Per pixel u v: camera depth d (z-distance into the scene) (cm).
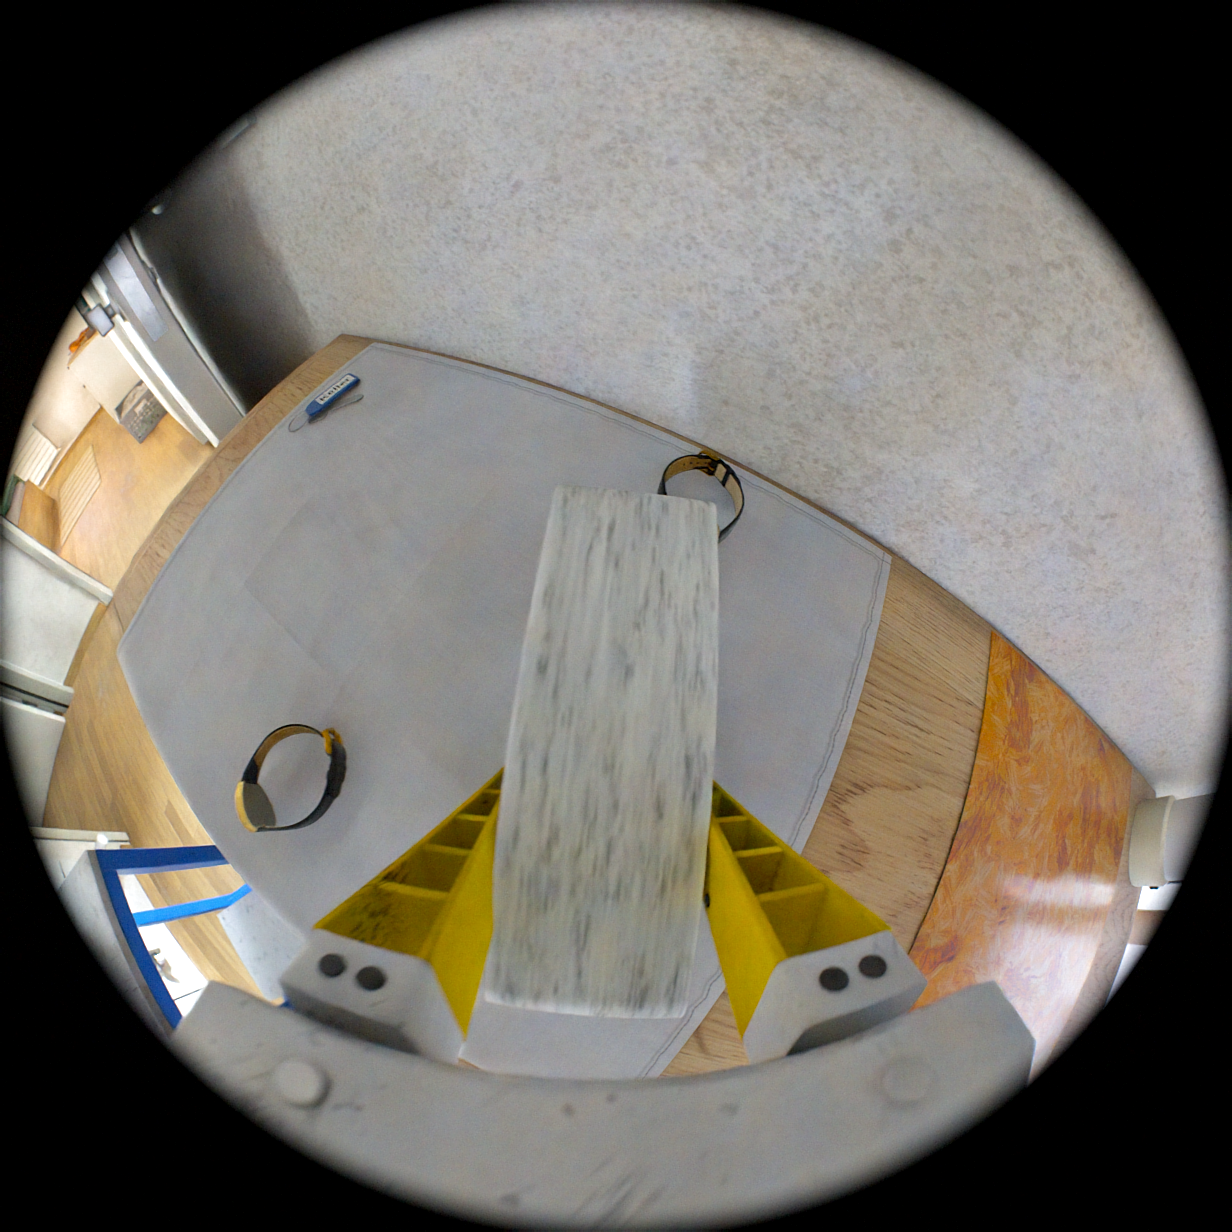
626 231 14.2
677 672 9.7
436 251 18.6
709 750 9.0
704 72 5.6
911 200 7.0
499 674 18.3
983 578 19.4
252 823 12.2
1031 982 10.8
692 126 8.2
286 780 15.3
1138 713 14.5
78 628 76.5
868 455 18.6
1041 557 15.2
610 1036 12.0
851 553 22.2
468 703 17.7
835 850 16.0
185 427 128.1
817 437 19.7
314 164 11.8
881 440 17.4
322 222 17.2
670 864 8.0
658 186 11.4
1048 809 16.1
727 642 19.6
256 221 17.0
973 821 16.2
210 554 19.7
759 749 17.7
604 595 10.3
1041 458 11.6
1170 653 10.0
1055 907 13.0
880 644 20.1
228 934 44.5
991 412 12.0
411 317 25.3
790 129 6.9
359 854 14.5
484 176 12.9
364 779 15.9
